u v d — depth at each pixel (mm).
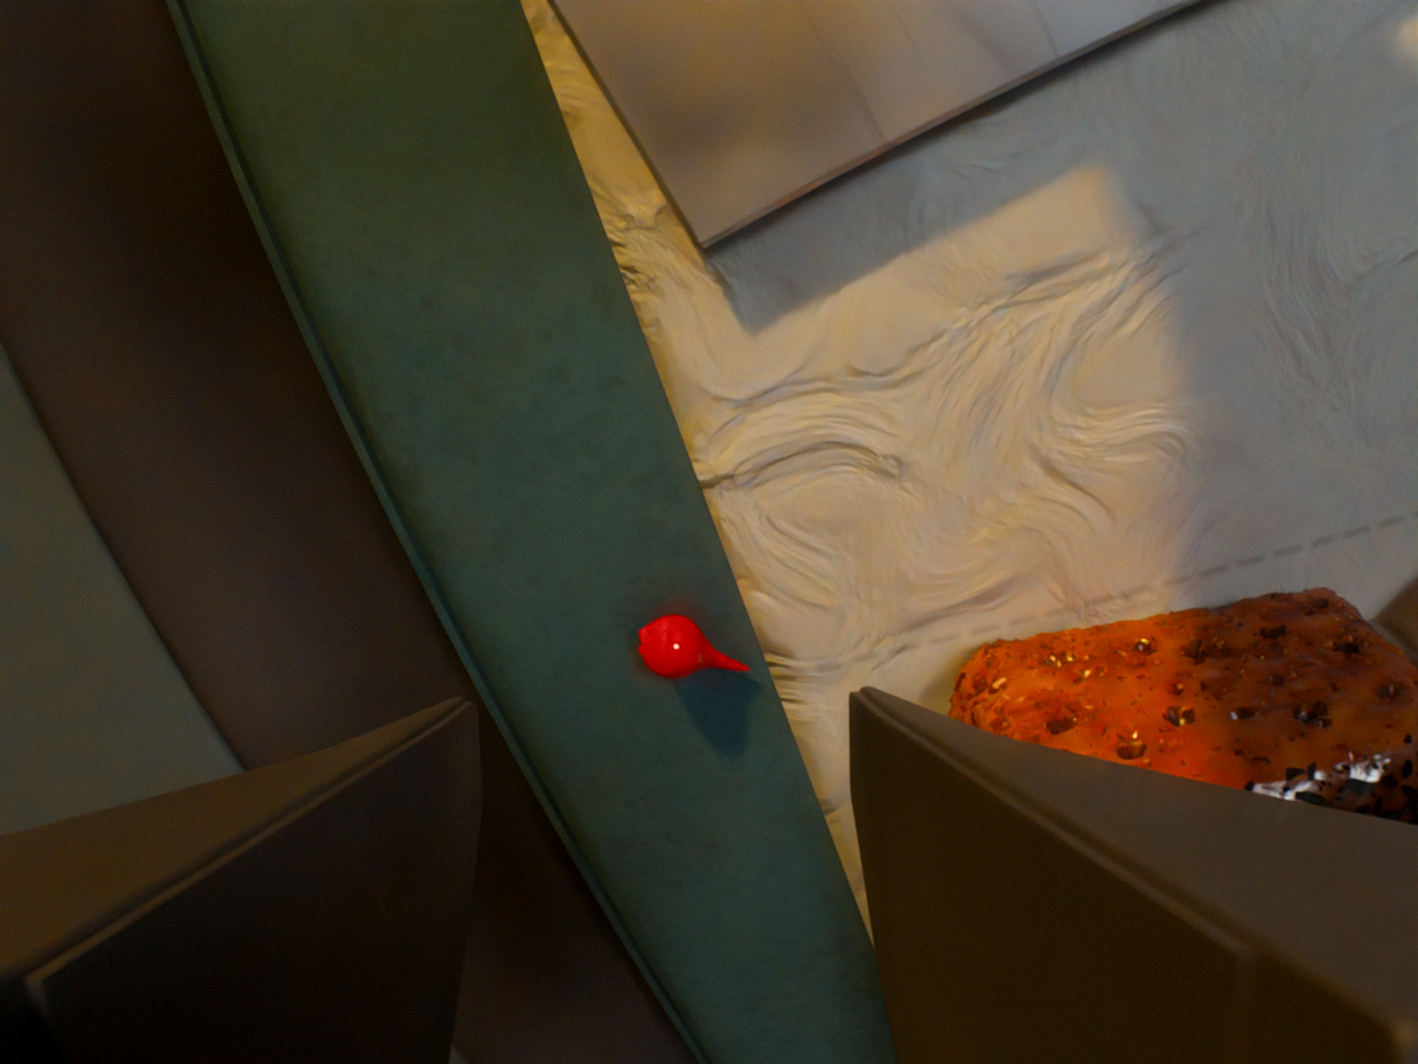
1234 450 199
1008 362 196
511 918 298
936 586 222
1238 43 161
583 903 350
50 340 173
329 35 178
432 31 176
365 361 211
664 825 265
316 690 237
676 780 257
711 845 267
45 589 149
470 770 94
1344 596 212
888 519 215
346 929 59
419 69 180
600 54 167
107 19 201
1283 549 208
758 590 227
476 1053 254
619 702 246
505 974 283
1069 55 159
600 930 357
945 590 222
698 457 213
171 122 223
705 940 286
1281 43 160
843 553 220
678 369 204
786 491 215
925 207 184
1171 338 190
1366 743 158
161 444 202
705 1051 322
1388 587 210
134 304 201
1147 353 192
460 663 314
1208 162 173
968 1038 60
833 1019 300
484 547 229
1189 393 195
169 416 206
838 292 194
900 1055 77
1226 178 174
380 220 195
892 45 162
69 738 146
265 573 229
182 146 226
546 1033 295
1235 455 200
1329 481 200
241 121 190
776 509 217
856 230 188
